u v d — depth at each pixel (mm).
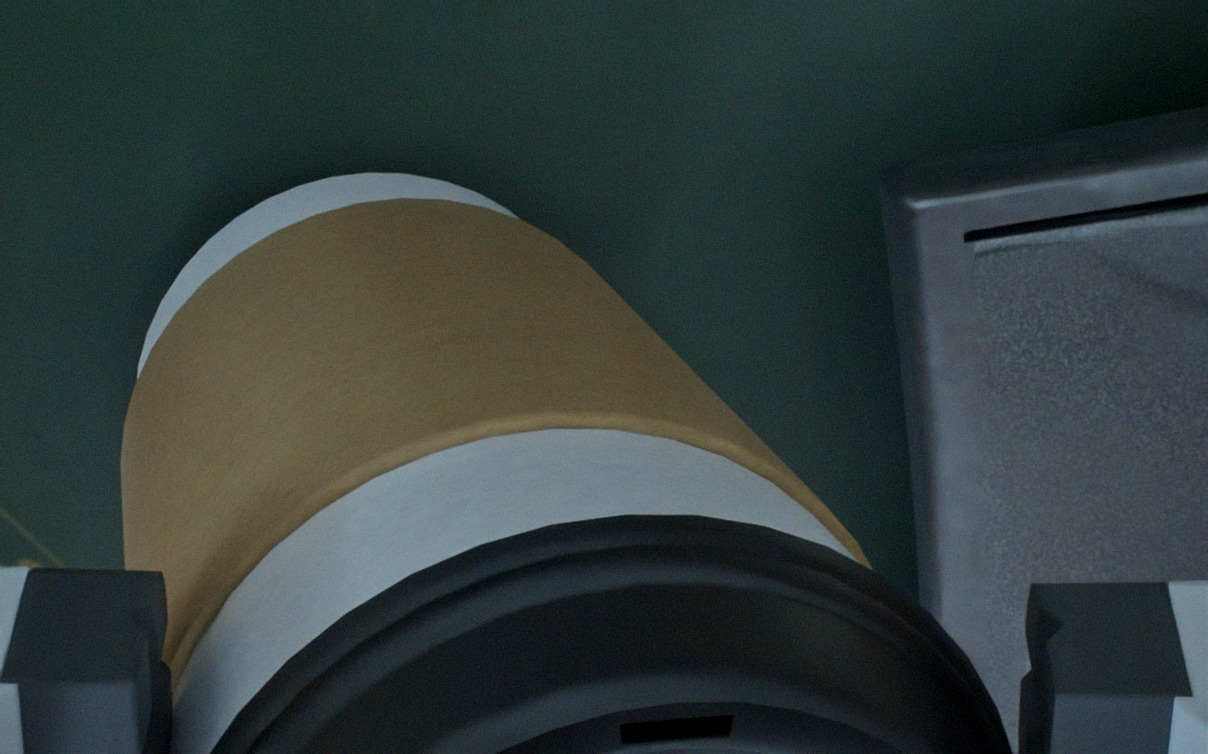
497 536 255
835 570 257
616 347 292
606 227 349
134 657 253
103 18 327
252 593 268
